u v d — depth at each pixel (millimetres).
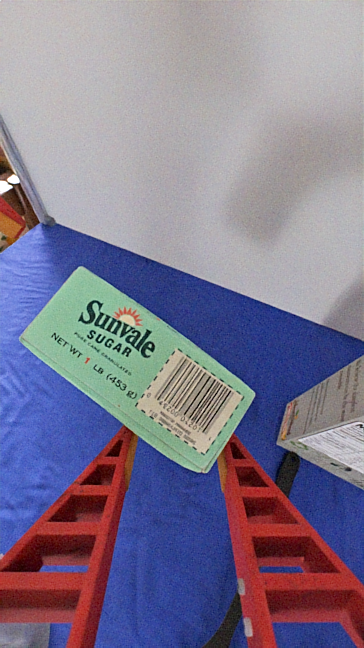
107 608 299
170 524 344
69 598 67
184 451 96
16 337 486
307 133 302
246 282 535
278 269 473
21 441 390
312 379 467
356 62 245
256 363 479
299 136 307
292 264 451
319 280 452
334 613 72
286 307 540
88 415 415
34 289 550
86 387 97
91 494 89
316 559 78
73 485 92
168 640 288
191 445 97
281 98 288
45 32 341
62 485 362
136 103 360
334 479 382
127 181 470
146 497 359
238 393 98
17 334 490
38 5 321
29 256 603
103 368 97
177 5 268
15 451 383
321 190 342
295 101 285
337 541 343
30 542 76
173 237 528
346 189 328
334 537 345
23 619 70
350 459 310
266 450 399
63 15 318
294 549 82
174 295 559
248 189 383
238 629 295
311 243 405
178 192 440
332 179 326
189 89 320
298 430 342
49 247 622
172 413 97
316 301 492
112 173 471
